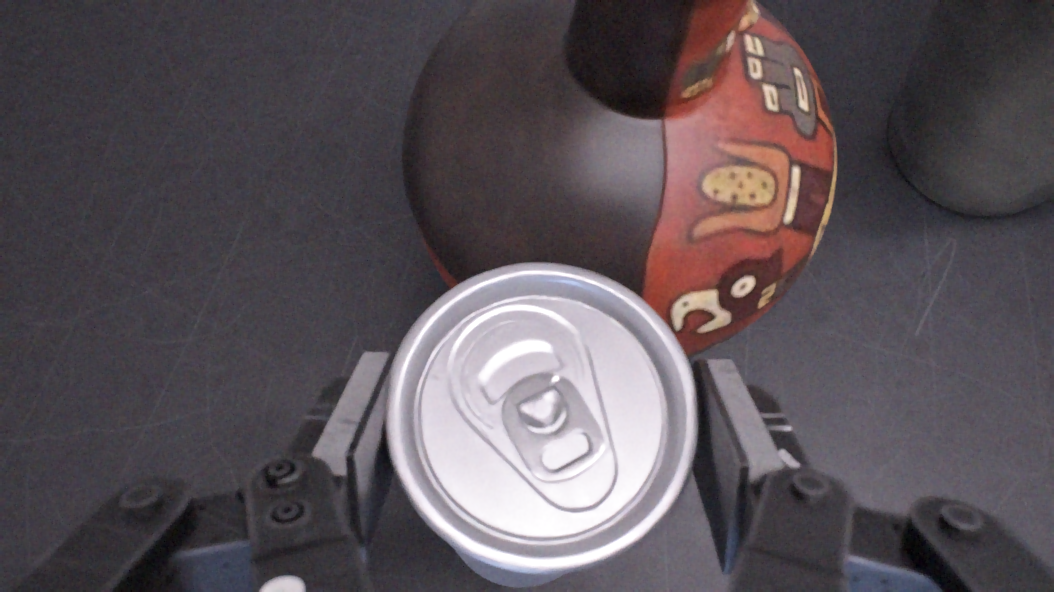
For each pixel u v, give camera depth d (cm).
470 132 19.5
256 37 36.4
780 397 29.8
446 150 20.0
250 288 30.9
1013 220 33.7
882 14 38.6
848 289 31.9
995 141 27.9
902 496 28.4
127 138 33.8
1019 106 25.7
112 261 31.2
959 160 30.3
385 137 34.3
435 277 31.5
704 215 18.5
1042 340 31.3
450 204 20.1
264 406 28.9
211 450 28.2
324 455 11.1
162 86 35.0
